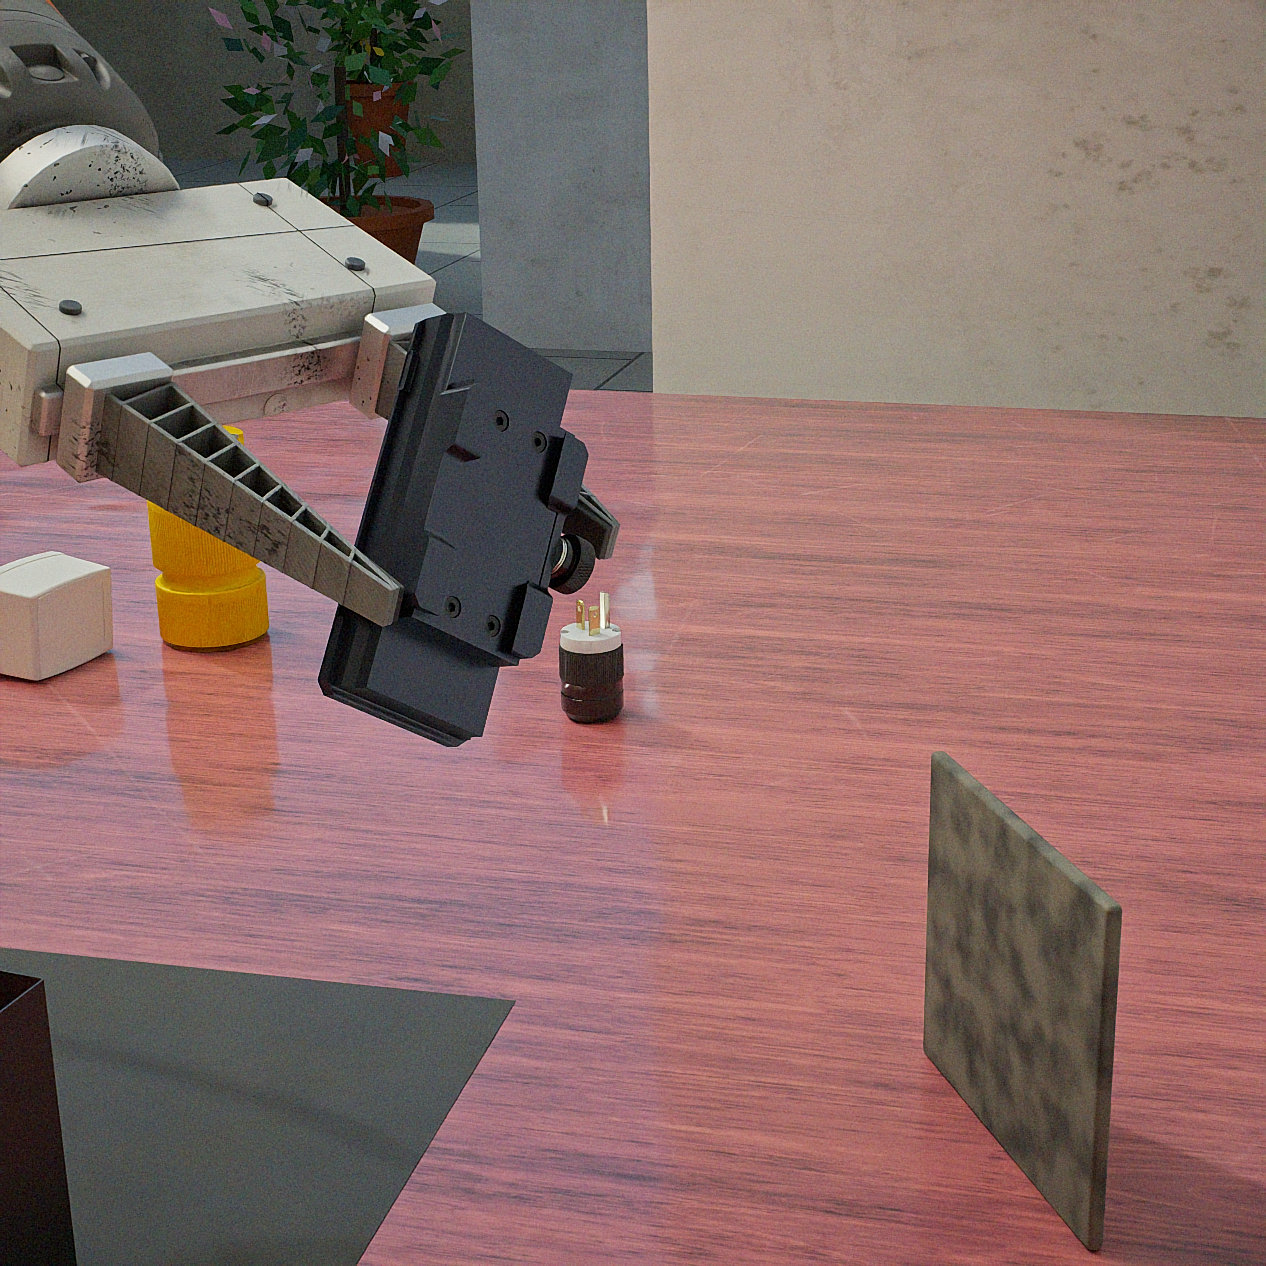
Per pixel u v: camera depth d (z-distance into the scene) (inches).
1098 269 78.81
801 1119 31.60
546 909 38.19
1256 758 44.10
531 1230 29.12
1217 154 76.52
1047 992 28.73
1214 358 78.75
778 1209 29.48
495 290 234.16
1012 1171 30.24
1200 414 79.50
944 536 59.23
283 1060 33.42
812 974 35.76
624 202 227.46
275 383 24.67
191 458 21.92
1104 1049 27.45
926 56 78.02
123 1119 31.90
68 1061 33.50
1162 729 45.67
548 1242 28.85
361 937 37.30
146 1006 35.11
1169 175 77.16
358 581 21.19
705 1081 32.64
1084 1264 28.20
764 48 79.40
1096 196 78.03
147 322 23.29
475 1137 31.30
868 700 47.57
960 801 30.84
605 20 222.00
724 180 81.30
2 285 23.20
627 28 221.68
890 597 54.32
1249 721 46.01
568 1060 33.29
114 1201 29.91
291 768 44.49
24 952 36.96
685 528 60.39
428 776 43.96
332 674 21.47
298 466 67.56
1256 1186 29.79
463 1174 30.41
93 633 50.74
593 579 56.14
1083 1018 27.78
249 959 36.61
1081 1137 28.21
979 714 46.67
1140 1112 31.62
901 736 45.56
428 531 21.35
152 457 22.24
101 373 22.38
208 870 39.94
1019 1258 28.34
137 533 60.87
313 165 391.08
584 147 226.71
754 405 74.28
